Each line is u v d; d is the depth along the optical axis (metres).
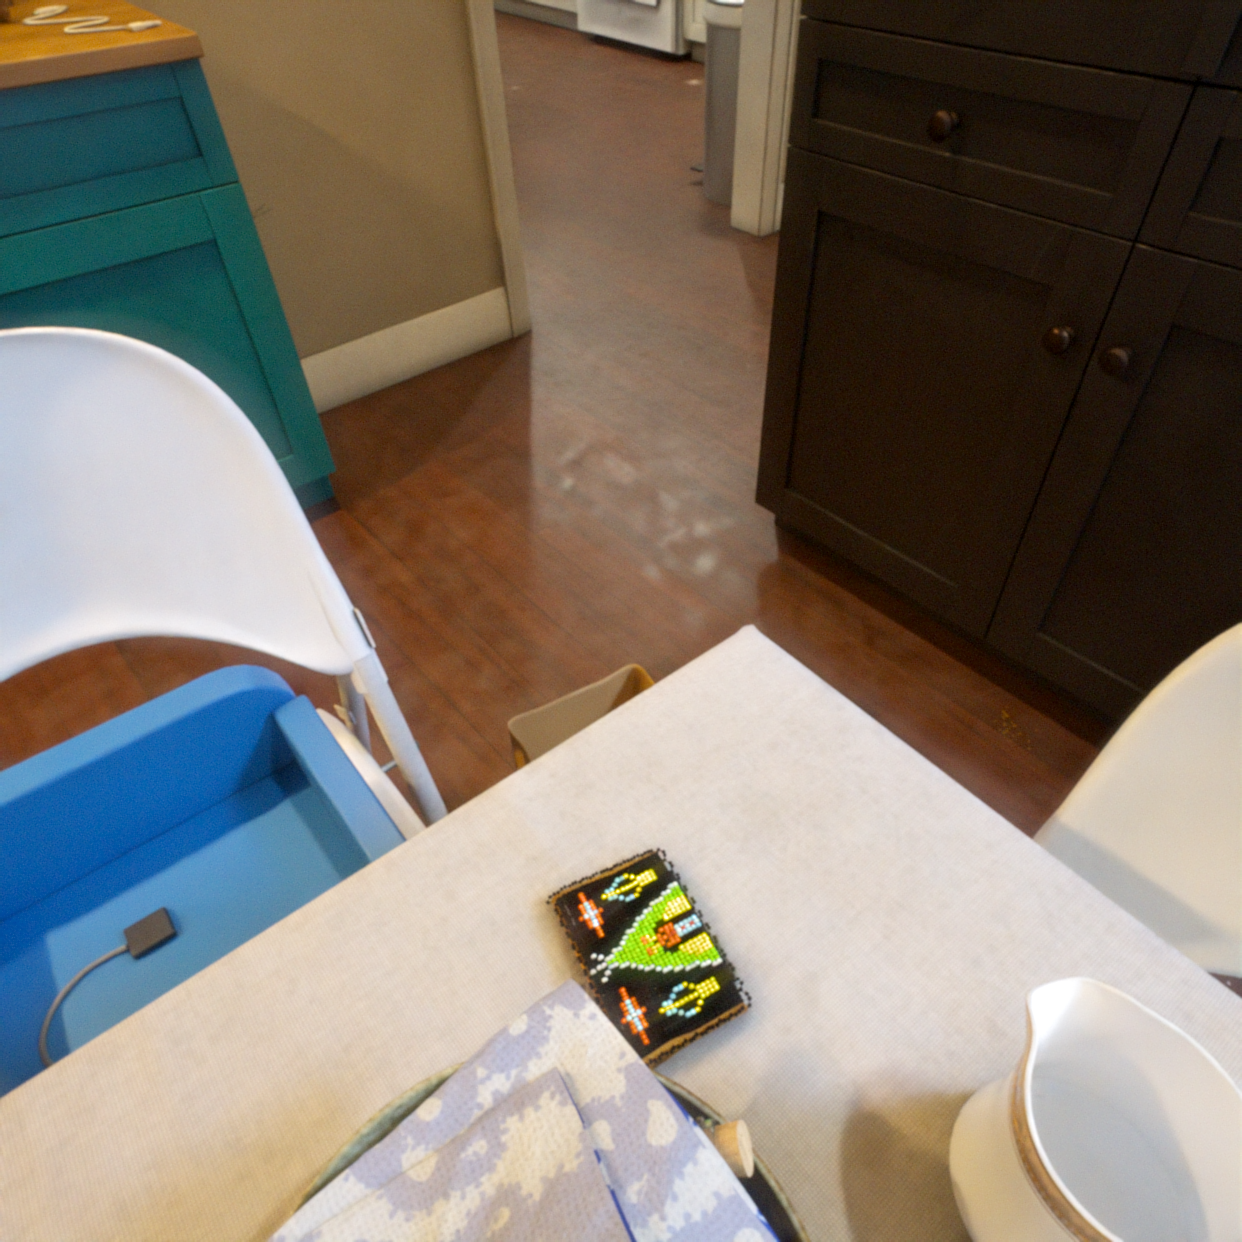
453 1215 0.269
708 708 0.518
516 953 0.415
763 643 0.556
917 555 1.476
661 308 2.557
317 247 1.993
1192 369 1.020
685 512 1.863
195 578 0.774
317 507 1.912
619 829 0.461
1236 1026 0.385
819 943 0.414
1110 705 1.317
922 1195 0.343
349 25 1.812
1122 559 1.197
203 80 1.339
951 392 1.275
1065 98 0.982
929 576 1.468
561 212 3.114
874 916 0.423
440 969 0.411
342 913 0.432
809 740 0.499
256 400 1.650
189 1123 0.369
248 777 0.747
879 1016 0.390
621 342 2.416
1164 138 0.930
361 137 1.935
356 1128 0.365
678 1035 0.376
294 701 0.729
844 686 1.502
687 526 1.829
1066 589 1.286
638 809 0.469
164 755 0.684
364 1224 0.273
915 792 0.472
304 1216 0.273
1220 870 0.544
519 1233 0.256
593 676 1.535
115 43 1.241
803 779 0.480
